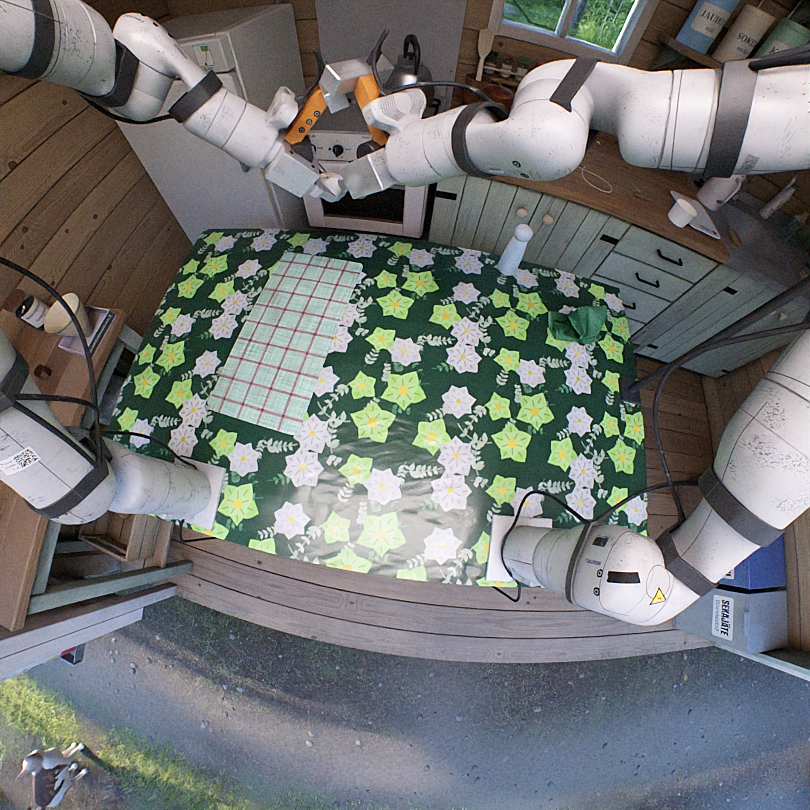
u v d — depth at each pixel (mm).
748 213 917
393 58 854
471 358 657
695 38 487
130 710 863
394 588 1172
